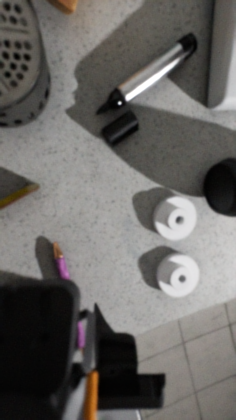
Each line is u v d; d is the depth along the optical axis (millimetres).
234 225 322
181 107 282
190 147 292
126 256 292
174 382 1430
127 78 263
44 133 251
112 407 180
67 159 260
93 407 121
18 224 258
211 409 1512
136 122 254
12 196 184
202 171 300
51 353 121
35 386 119
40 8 237
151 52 266
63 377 120
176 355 1412
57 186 261
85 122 259
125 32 257
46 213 263
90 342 145
